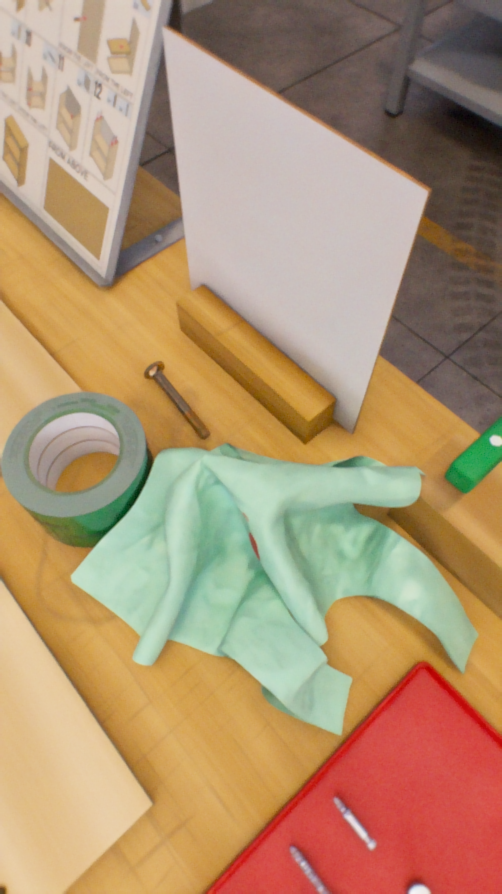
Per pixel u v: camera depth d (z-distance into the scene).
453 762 0.424
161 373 0.585
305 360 0.540
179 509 0.415
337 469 0.431
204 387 0.596
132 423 0.489
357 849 0.398
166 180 2.010
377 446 0.559
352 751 0.428
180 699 0.449
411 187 0.332
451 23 2.517
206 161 0.475
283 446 0.561
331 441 0.563
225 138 0.438
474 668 0.458
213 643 0.467
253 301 0.550
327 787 0.417
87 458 0.556
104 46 0.552
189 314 0.588
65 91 0.610
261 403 0.581
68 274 0.679
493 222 1.887
